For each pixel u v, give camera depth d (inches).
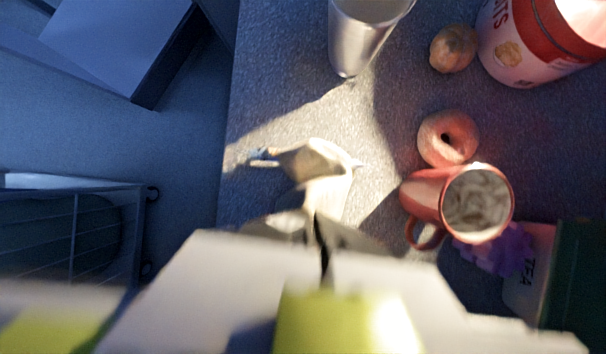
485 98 10.90
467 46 9.04
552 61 8.58
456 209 9.72
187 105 43.84
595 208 11.64
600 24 7.37
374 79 10.48
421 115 10.73
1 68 41.24
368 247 3.26
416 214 9.20
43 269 26.79
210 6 21.02
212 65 43.76
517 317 11.67
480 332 2.04
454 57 9.21
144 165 43.89
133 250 38.35
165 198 44.51
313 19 10.14
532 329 11.77
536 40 8.27
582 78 11.19
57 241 27.84
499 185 7.55
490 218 7.93
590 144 11.42
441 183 7.31
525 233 9.69
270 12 10.00
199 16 36.68
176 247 45.17
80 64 34.27
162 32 34.83
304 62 10.22
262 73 10.12
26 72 41.56
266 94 10.18
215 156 44.73
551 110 11.17
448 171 7.59
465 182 9.08
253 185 10.36
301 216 4.23
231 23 23.15
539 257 9.66
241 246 2.31
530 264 10.02
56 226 27.75
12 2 40.78
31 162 42.46
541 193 11.38
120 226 37.28
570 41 7.61
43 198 27.93
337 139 10.51
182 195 44.70
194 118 44.06
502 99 10.96
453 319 2.14
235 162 10.25
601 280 8.88
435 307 2.23
